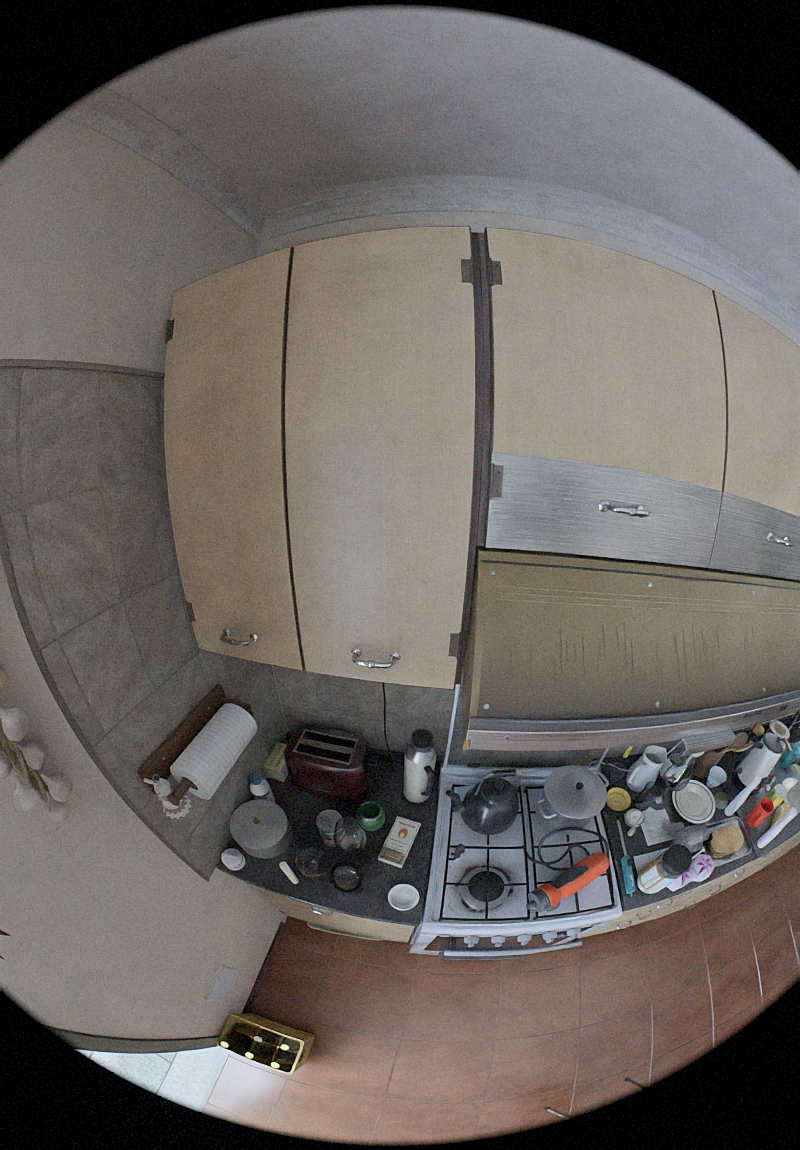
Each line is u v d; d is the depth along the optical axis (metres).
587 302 0.282
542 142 0.183
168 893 0.389
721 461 0.308
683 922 0.505
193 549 0.513
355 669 0.533
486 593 0.411
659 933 0.523
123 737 0.417
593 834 0.680
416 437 0.394
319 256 0.314
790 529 0.293
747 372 0.238
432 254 0.296
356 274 0.322
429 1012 0.461
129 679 0.453
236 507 0.471
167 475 0.474
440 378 0.362
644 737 0.321
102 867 0.263
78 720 0.326
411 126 0.198
